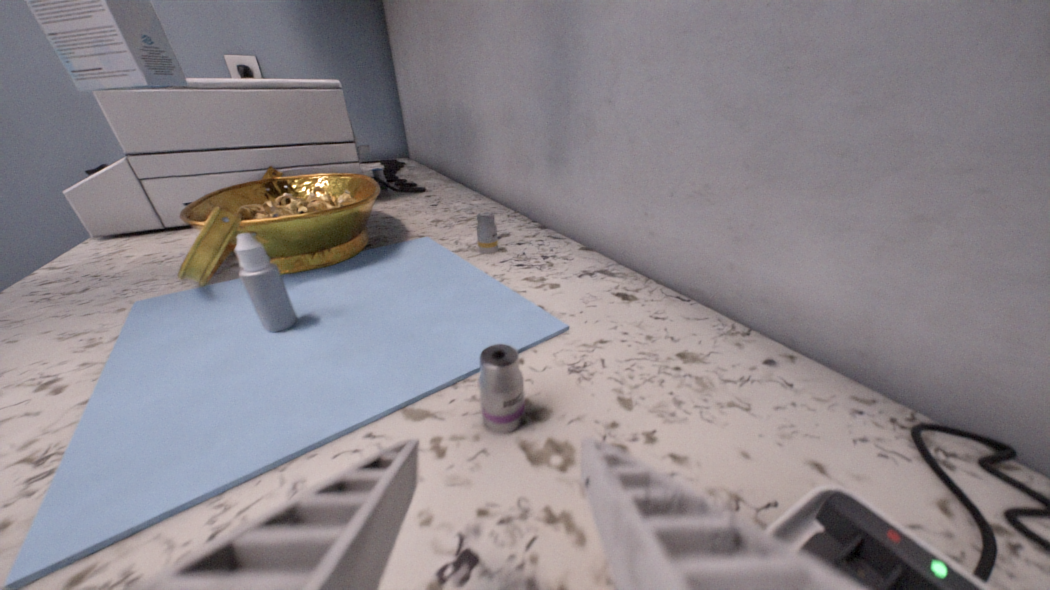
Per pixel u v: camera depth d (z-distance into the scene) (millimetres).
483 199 695
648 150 344
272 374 244
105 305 342
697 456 187
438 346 269
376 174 738
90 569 146
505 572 142
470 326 292
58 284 386
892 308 215
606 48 358
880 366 227
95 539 152
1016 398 181
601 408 217
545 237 493
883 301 218
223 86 506
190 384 236
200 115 507
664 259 361
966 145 175
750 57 248
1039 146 157
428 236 505
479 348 266
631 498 85
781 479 175
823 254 239
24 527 161
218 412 214
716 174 290
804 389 228
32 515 165
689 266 336
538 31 447
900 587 124
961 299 189
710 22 265
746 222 279
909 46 183
